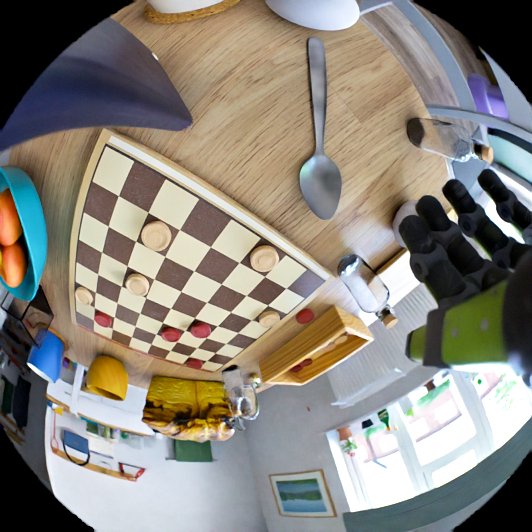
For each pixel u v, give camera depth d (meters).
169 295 0.202
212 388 0.379
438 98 0.514
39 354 0.142
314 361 0.396
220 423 0.312
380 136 0.140
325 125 0.129
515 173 0.533
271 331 0.284
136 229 0.145
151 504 0.520
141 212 0.137
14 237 0.053
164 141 0.114
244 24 0.051
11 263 0.057
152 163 0.115
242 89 0.101
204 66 0.078
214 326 0.251
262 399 1.979
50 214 0.103
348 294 0.285
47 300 0.161
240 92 0.102
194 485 0.978
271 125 0.126
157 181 0.126
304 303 0.258
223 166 0.142
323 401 1.475
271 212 0.179
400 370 1.020
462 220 0.061
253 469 1.480
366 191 0.181
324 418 1.374
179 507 0.656
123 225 0.139
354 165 0.160
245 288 0.219
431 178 0.177
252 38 0.065
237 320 0.252
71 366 0.880
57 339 0.203
